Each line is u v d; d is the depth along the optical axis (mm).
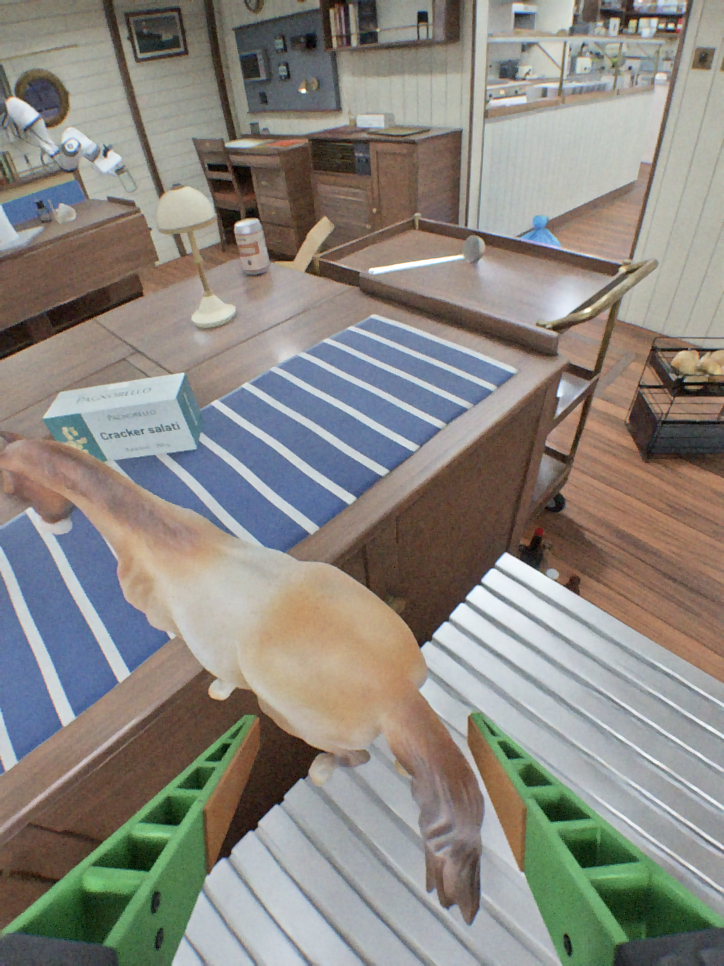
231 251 3982
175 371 818
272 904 374
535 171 3178
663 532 1538
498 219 3141
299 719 131
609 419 1974
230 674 148
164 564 161
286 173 3065
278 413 696
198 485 601
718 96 1694
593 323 2571
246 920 365
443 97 2556
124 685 420
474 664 514
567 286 1070
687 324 2322
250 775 653
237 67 3518
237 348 854
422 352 780
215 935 358
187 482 607
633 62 6918
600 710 464
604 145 3703
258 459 626
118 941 60
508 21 4805
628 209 4065
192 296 1056
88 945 59
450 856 148
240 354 837
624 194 4435
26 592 502
